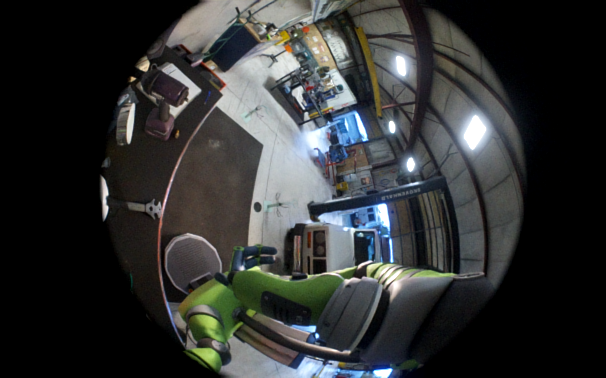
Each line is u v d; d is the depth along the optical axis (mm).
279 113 3059
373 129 7962
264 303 61
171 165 263
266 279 78
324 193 5016
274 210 2251
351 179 6945
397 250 4731
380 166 6853
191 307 146
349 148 8370
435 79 1722
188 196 927
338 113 10343
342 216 7131
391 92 5279
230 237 1313
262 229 1873
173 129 260
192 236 721
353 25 3480
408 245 4554
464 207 1884
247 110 1978
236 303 334
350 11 2259
